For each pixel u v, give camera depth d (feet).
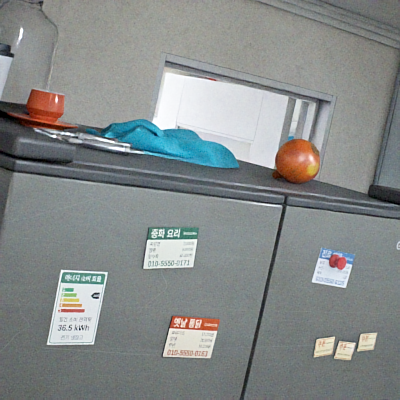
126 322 3.933
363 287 4.961
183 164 5.005
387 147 9.805
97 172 3.678
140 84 7.649
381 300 5.094
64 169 3.572
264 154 9.649
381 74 9.639
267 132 9.647
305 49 8.824
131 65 7.550
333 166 9.441
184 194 3.998
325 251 4.686
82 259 3.715
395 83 9.799
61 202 3.593
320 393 4.914
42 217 3.550
